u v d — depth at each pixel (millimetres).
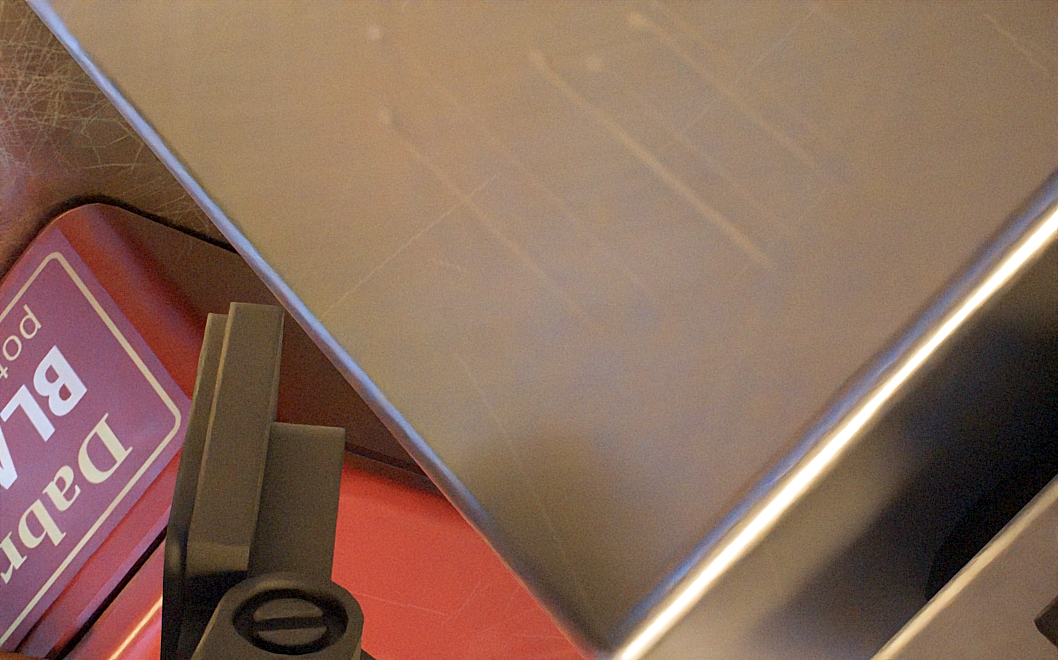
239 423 209
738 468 220
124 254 334
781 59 234
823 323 220
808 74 232
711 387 225
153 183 352
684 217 234
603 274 237
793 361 220
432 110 260
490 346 243
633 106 243
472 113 256
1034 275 214
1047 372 226
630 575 222
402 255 255
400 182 259
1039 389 227
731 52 238
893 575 236
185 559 197
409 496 313
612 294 236
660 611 220
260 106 277
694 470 222
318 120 270
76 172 343
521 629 343
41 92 331
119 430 318
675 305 231
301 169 269
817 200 225
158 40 292
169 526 198
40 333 335
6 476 330
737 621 226
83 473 320
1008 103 217
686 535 220
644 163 240
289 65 276
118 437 317
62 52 328
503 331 242
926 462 225
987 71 220
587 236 240
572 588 226
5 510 328
